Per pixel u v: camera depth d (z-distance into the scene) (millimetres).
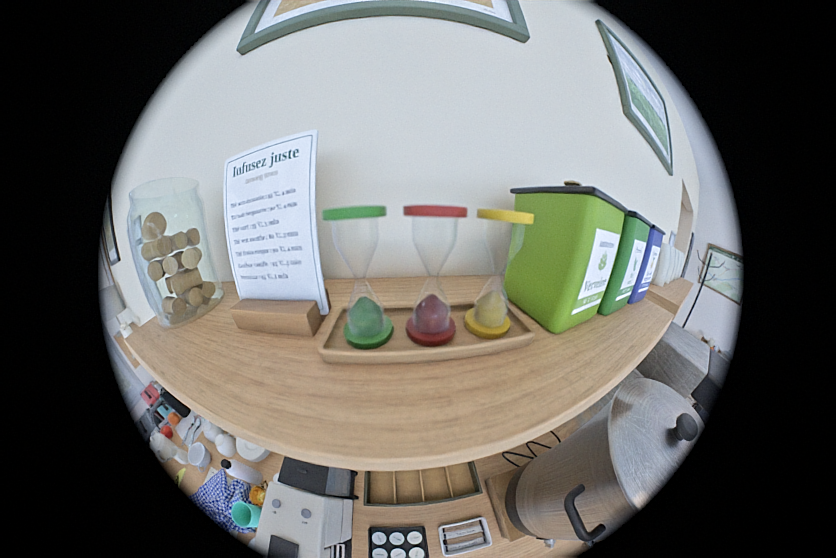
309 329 108
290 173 94
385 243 214
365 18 77
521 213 79
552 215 104
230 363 69
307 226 108
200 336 78
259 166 87
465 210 82
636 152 174
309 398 67
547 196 105
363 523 152
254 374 69
